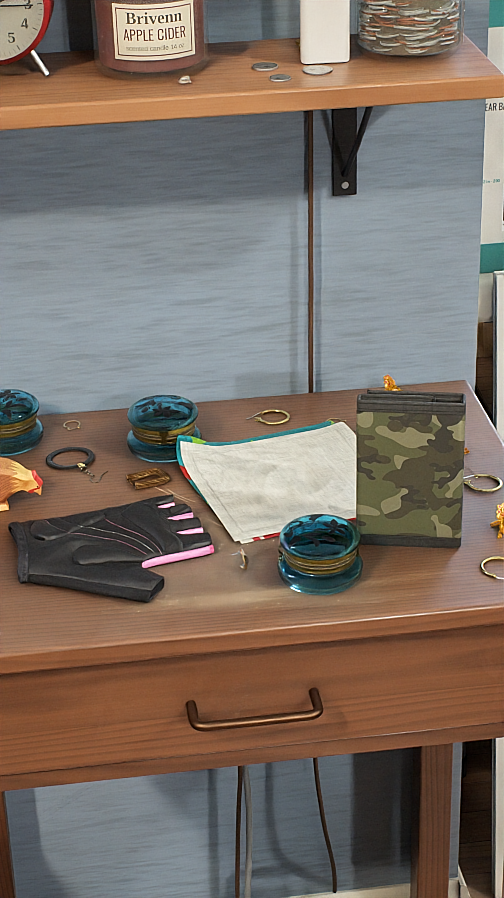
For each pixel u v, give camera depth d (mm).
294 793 1918
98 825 1900
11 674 1324
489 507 1474
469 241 1650
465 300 1677
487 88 1405
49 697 1338
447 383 1689
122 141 1559
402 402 1362
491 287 1856
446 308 1678
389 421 1371
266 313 1654
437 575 1380
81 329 1635
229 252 1621
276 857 1955
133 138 1560
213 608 1346
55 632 1322
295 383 1692
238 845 1820
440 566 1392
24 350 1637
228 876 1958
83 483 1529
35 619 1338
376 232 1633
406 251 1646
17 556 1422
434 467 1384
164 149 1568
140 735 1366
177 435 1552
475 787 2281
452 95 1404
